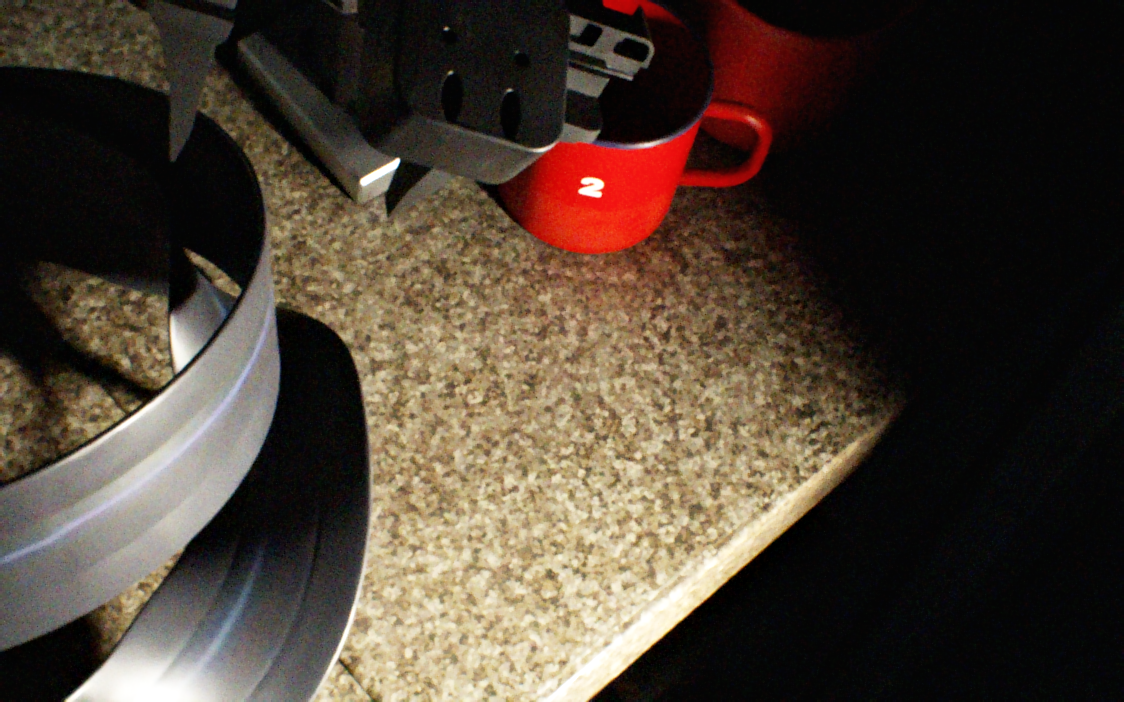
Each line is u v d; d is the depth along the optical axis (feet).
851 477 3.460
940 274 2.604
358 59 2.423
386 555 2.250
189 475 1.856
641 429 2.397
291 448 2.170
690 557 2.311
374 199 2.524
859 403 2.470
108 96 2.240
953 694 5.444
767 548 3.239
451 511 2.294
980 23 2.871
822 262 2.584
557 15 1.518
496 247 2.513
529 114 1.478
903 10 2.503
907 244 2.623
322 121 2.509
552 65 1.502
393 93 1.429
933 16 2.864
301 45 2.541
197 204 2.241
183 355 2.191
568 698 2.240
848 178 2.670
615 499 2.338
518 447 2.356
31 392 2.292
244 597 2.066
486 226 2.529
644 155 2.340
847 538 4.068
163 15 1.618
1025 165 2.733
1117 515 5.854
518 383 2.405
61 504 1.730
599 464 2.361
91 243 2.347
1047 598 5.660
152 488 1.811
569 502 2.326
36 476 1.689
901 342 2.533
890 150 2.709
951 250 2.629
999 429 3.829
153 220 2.272
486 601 2.238
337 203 2.511
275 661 2.042
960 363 2.580
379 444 2.328
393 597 2.222
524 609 2.240
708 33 2.470
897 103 2.759
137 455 1.770
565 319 2.469
